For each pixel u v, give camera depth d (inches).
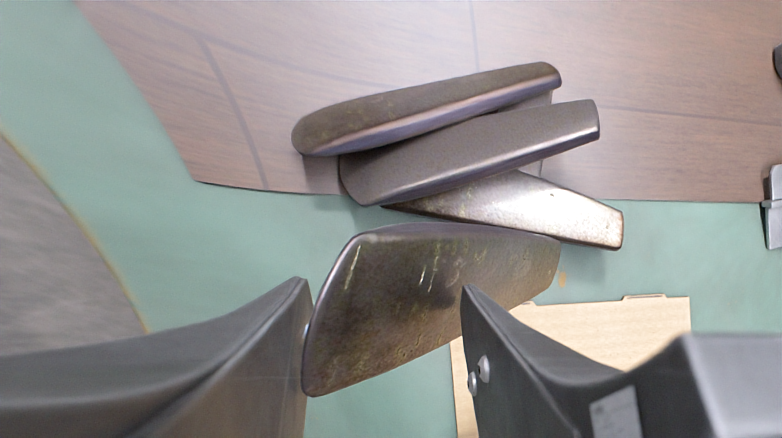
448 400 12.28
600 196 12.83
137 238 9.63
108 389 2.24
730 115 13.92
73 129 9.34
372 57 10.30
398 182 9.71
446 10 10.67
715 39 13.31
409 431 12.03
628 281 13.65
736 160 14.27
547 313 12.77
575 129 10.14
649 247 13.72
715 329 15.12
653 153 13.20
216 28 9.56
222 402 2.72
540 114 10.23
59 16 9.24
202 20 9.52
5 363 2.56
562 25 11.66
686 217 14.02
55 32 9.24
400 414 11.88
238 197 9.92
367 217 10.82
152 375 2.52
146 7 9.37
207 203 9.80
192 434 2.44
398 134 9.65
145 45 9.38
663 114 13.11
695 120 13.52
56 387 2.27
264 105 9.82
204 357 2.83
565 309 12.95
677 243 14.05
